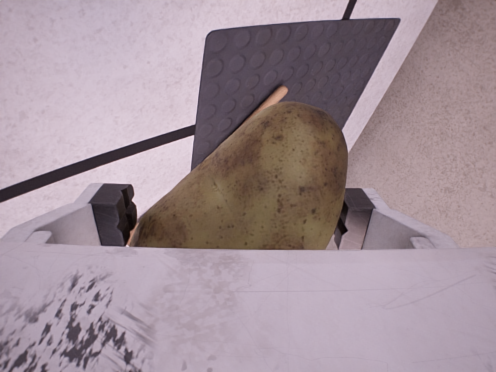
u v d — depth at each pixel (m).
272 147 0.092
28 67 0.191
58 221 0.085
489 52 0.494
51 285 0.053
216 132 0.372
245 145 0.097
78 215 0.091
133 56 0.237
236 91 0.339
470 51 0.521
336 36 0.369
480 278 0.058
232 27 0.273
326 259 0.063
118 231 0.101
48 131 0.237
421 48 0.594
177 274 0.057
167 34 0.240
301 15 0.311
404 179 0.747
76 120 0.247
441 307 0.051
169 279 0.056
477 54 0.513
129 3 0.203
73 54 0.205
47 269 0.056
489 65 0.503
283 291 0.055
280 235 0.090
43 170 0.261
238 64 0.310
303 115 0.093
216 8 0.248
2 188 0.245
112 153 0.298
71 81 0.220
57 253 0.061
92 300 0.051
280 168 0.089
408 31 0.471
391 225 0.093
